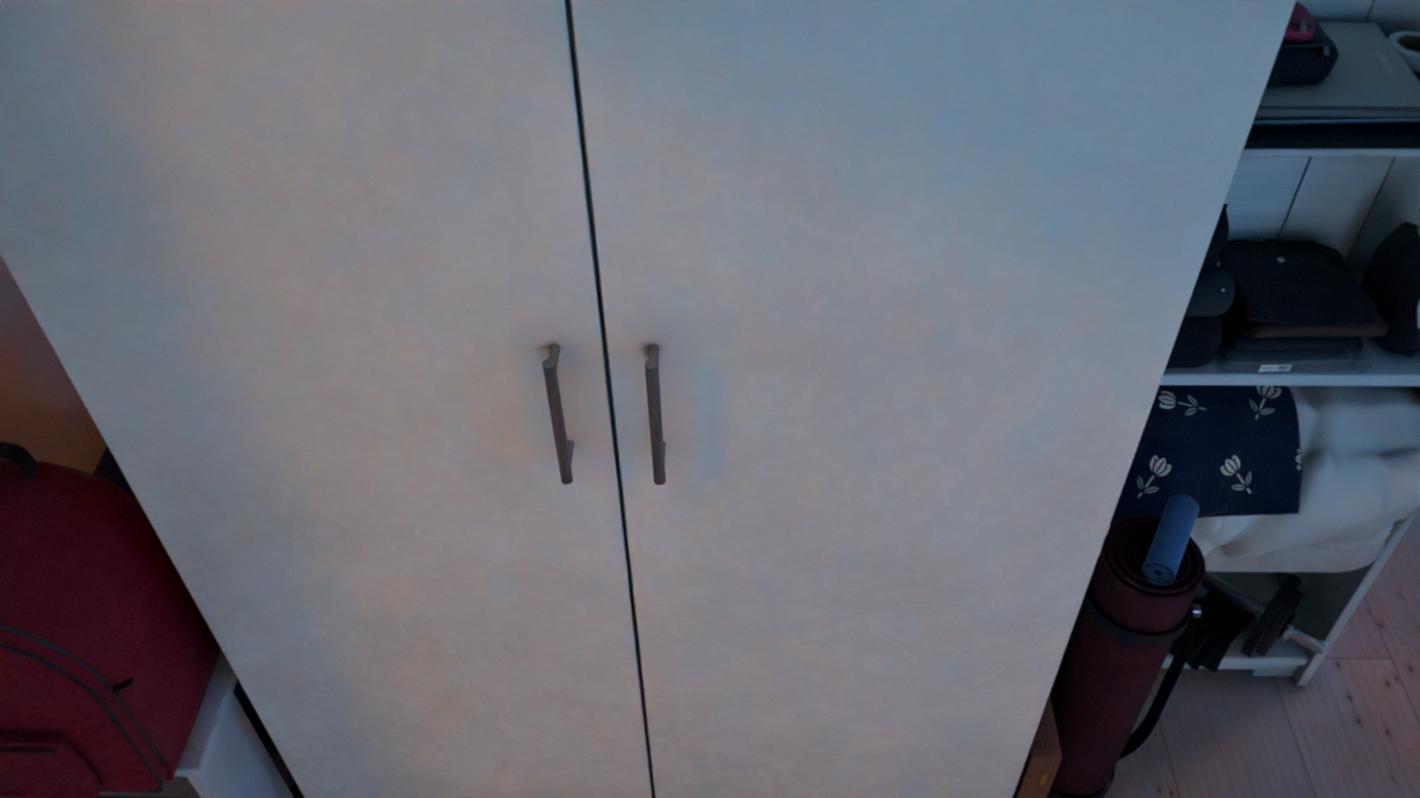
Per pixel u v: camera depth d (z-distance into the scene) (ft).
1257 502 5.296
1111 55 2.817
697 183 3.103
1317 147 4.230
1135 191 3.091
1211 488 5.301
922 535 4.132
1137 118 2.937
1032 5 2.732
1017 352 3.506
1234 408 5.322
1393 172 5.202
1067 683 5.541
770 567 4.283
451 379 3.637
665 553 4.237
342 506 4.087
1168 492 5.288
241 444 3.870
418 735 5.210
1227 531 5.501
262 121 2.997
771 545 4.191
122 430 3.835
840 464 3.877
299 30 2.817
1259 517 5.529
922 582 4.328
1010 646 4.612
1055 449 3.803
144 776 4.579
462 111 2.964
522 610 4.510
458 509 4.085
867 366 3.560
